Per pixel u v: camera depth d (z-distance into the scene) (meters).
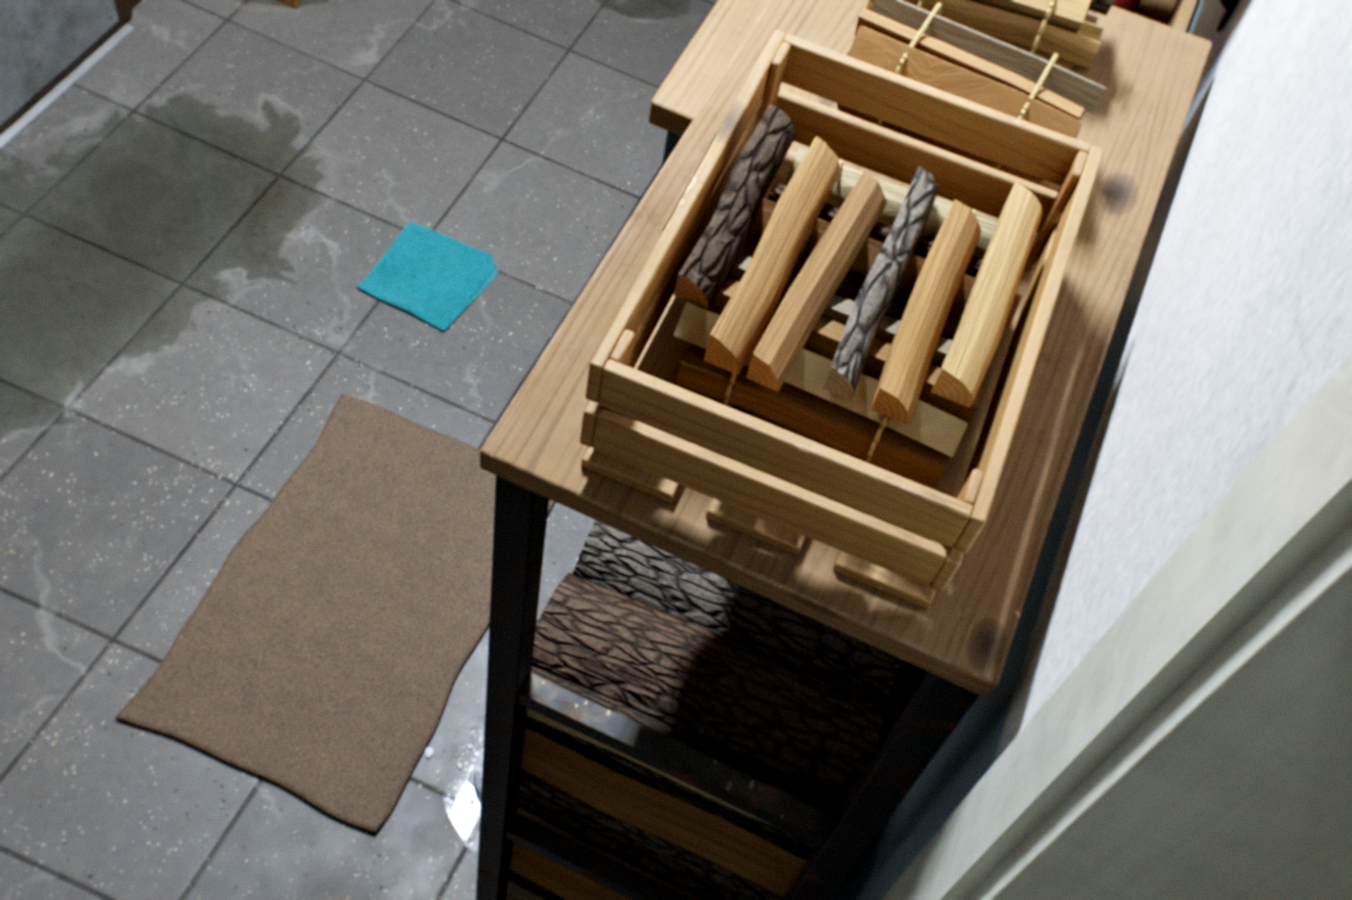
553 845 1.490
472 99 2.767
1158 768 0.548
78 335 2.331
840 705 1.283
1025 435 0.978
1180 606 0.544
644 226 1.038
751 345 0.874
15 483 2.167
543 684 1.212
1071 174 0.973
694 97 1.611
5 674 2.001
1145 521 0.738
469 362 2.411
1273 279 0.697
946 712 0.925
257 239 2.496
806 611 0.892
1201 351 0.788
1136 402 0.919
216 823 1.924
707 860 1.458
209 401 2.294
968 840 0.764
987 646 0.880
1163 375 0.868
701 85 1.624
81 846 1.887
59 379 2.279
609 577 1.357
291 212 2.541
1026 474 0.959
